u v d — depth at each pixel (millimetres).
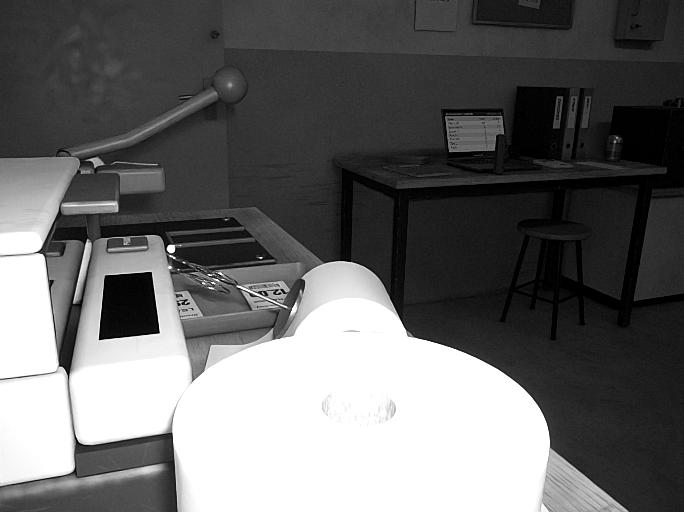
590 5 2966
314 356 248
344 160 2632
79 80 2096
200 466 177
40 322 210
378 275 2948
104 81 2126
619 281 2990
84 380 221
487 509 162
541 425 201
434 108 2810
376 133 2737
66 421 223
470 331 2750
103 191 282
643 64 3186
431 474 176
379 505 163
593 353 2552
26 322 208
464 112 2577
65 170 327
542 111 2743
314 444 189
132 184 678
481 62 2833
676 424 2037
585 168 2523
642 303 3100
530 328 2795
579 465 1813
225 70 691
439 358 247
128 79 2152
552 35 2934
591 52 3045
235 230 787
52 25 2022
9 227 208
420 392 222
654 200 2847
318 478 173
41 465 224
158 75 2184
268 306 551
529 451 187
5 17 1968
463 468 178
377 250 2907
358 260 2884
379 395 222
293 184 2660
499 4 2773
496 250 3170
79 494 232
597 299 3140
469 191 2301
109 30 2088
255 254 689
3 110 2038
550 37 2933
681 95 3343
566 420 2049
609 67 3111
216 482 171
